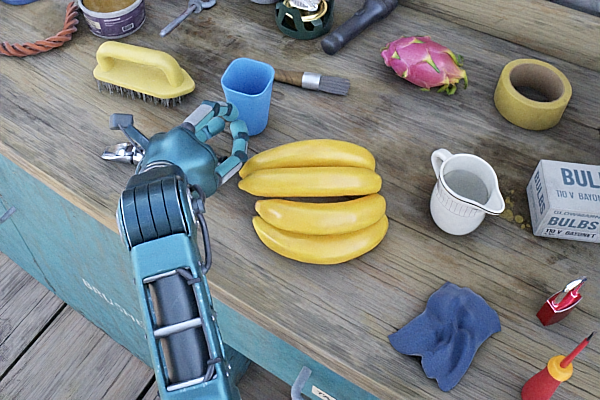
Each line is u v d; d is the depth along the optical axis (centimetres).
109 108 87.6
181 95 87.3
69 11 103.0
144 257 49.7
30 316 145.1
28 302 148.0
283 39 97.8
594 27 84.3
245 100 76.3
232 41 98.0
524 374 55.8
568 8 86.8
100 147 82.0
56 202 88.1
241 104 77.3
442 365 55.8
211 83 90.8
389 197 73.5
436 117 83.2
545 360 56.7
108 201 75.0
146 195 52.2
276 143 81.2
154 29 101.4
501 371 56.3
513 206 71.2
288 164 70.0
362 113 84.6
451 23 98.9
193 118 68.6
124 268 87.7
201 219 53.7
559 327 59.2
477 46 94.1
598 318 59.5
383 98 86.6
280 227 66.3
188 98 88.5
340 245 65.2
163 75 87.6
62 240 100.5
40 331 142.4
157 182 53.8
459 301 59.4
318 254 65.0
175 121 85.1
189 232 51.0
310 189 66.1
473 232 68.9
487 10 93.6
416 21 99.7
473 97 85.7
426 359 56.2
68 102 88.9
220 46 97.2
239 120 76.7
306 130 82.7
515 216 70.0
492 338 59.0
